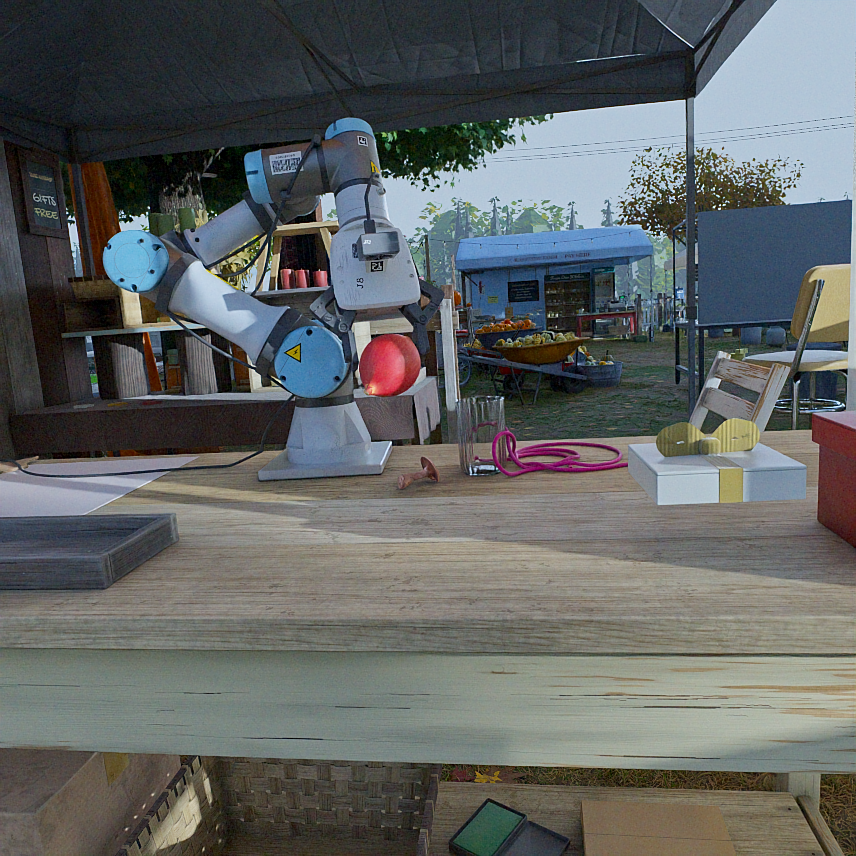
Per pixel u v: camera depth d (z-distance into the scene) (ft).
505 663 1.779
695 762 1.753
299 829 3.359
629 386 25.726
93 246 11.665
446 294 11.124
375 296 2.567
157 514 2.299
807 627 1.477
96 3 8.952
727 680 1.704
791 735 1.705
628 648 1.541
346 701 1.863
